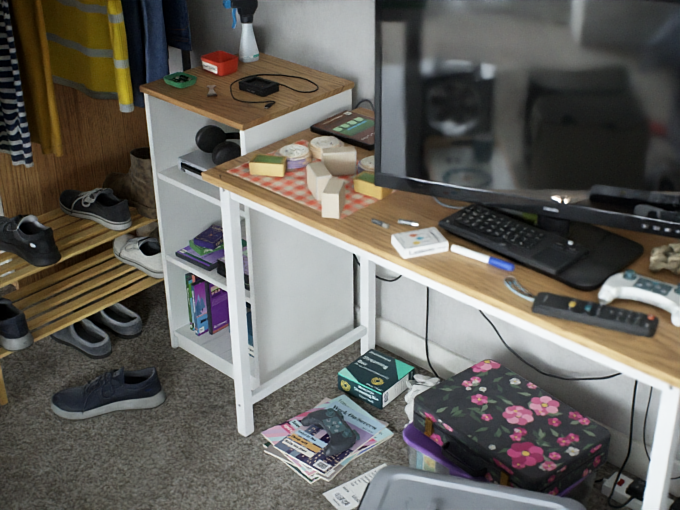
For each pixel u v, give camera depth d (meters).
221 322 3.064
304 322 2.913
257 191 2.312
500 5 1.913
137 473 2.631
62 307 3.023
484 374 2.582
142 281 3.143
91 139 3.350
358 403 2.866
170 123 2.807
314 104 2.650
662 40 1.829
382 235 2.132
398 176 2.159
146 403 2.843
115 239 3.289
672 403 1.753
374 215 2.208
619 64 1.877
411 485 2.151
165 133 2.806
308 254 2.828
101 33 2.759
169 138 2.822
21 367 3.029
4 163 3.148
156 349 3.099
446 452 2.402
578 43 1.889
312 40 2.841
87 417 2.815
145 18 2.705
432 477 2.160
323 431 2.735
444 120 2.062
